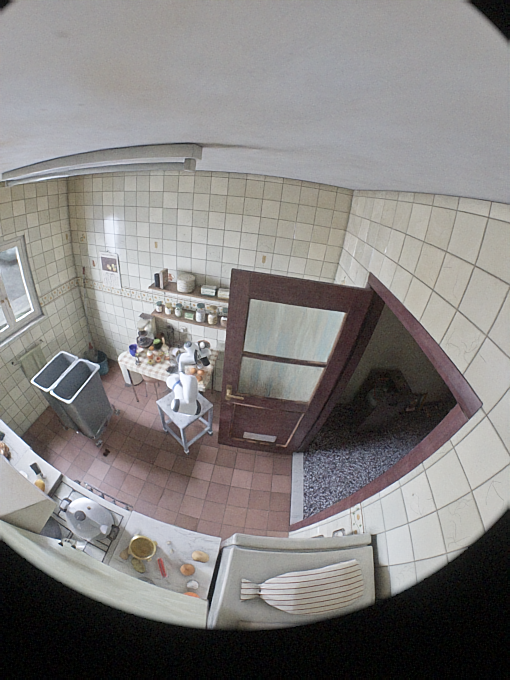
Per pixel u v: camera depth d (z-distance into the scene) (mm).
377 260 1118
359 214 1449
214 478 1596
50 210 1821
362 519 506
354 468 1654
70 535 449
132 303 2375
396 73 110
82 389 1471
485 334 356
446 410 2130
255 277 1201
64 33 70
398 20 55
